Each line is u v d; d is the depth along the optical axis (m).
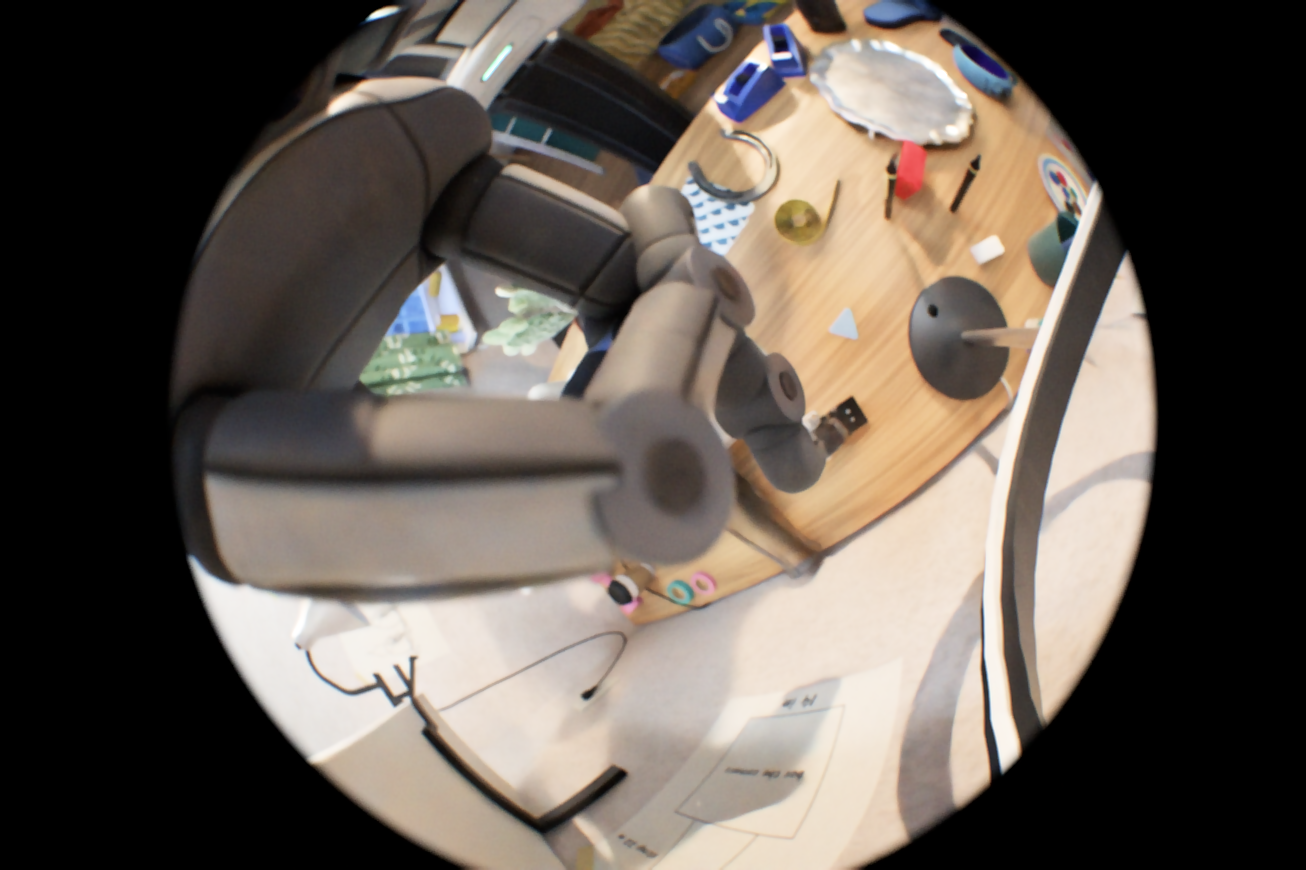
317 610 0.122
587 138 0.633
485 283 1.527
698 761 0.156
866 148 0.233
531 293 0.366
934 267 0.239
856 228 0.286
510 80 0.333
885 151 0.219
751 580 0.496
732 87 0.269
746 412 0.072
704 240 0.412
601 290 0.053
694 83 0.905
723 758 0.147
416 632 0.449
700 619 0.562
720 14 0.491
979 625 0.093
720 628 0.456
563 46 0.285
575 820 0.092
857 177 0.259
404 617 0.453
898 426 0.314
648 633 0.689
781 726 0.153
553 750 0.265
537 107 0.451
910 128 0.171
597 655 0.668
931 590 0.171
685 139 0.376
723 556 0.522
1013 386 0.200
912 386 0.294
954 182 0.176
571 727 0.336
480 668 0.485
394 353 0.783
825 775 0.075
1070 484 0.072
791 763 0.104
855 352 0.331
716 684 0.290
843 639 0.216
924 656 0.117
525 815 0.078
